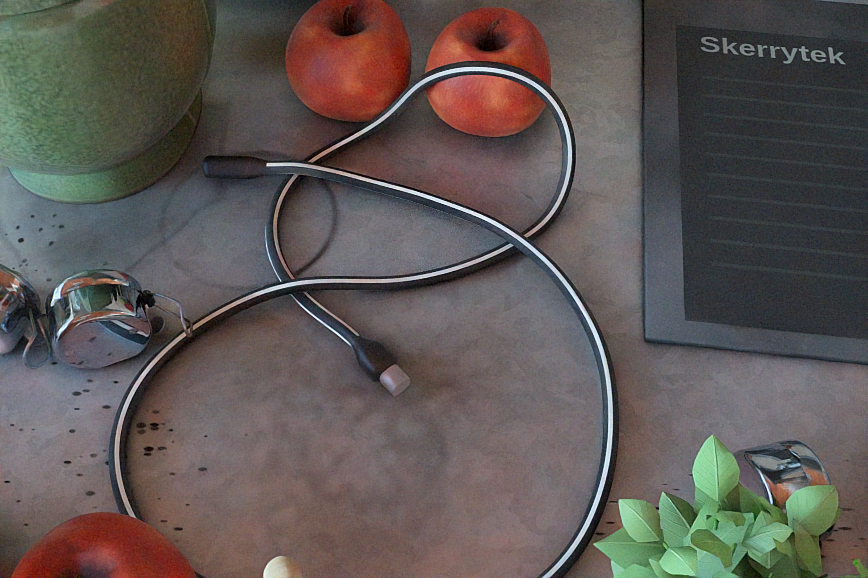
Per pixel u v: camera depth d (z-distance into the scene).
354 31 0.537
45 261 0.506
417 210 0.531
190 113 0.555
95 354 0.457
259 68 0.590
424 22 0.617
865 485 0.446
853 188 0.539
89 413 0.457
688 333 0.485
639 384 0.473
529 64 0.518
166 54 0.460
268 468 0.444
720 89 0.579
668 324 0.488
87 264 0.505
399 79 0.535
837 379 0.477
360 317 0.491
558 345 0.484
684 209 0.528
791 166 0.547
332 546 0.424
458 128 0.549
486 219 0.512
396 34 0.532
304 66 0.527
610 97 0.583
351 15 0.540
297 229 0.521
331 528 0.428
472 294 0.500
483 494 0.439
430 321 0.490
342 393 0.466
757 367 0.480
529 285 0.504
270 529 0.428
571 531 0.430
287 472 0.443
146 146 0.494
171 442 0.450
